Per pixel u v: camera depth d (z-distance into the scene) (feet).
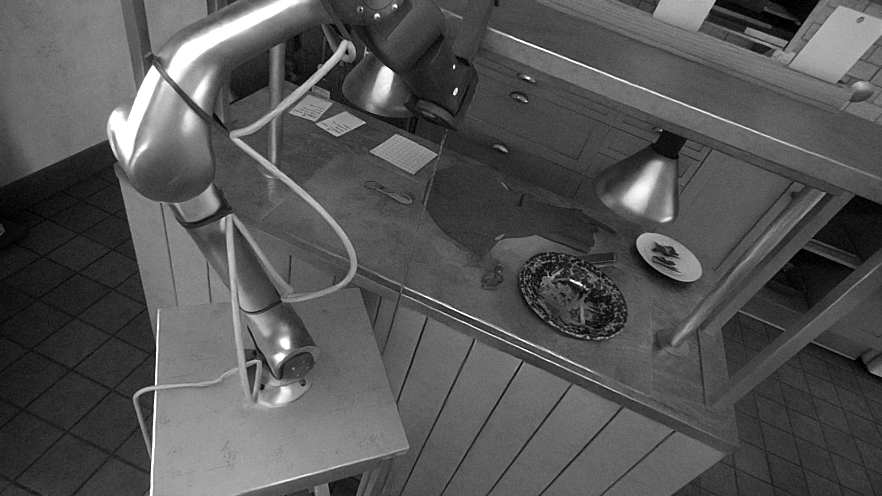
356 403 2.489
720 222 7.839
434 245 3.428
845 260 7.667
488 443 3.650
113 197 6.991
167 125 1.212
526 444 3.511
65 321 5.462
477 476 3.971
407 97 2.006
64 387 4.953
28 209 6.458
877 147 2.268
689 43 2.549
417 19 1.475
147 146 1.216
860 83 7.625
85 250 6.214
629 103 2.101
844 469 6.789
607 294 3.327
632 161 2.648
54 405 4.810
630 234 4.204
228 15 1.218
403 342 3.296
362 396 2.526
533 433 3.440
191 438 2.169
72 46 6.220
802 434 7.061
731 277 2.855
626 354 3.128
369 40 1.466
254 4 1.233
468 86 2.106
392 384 3.622
